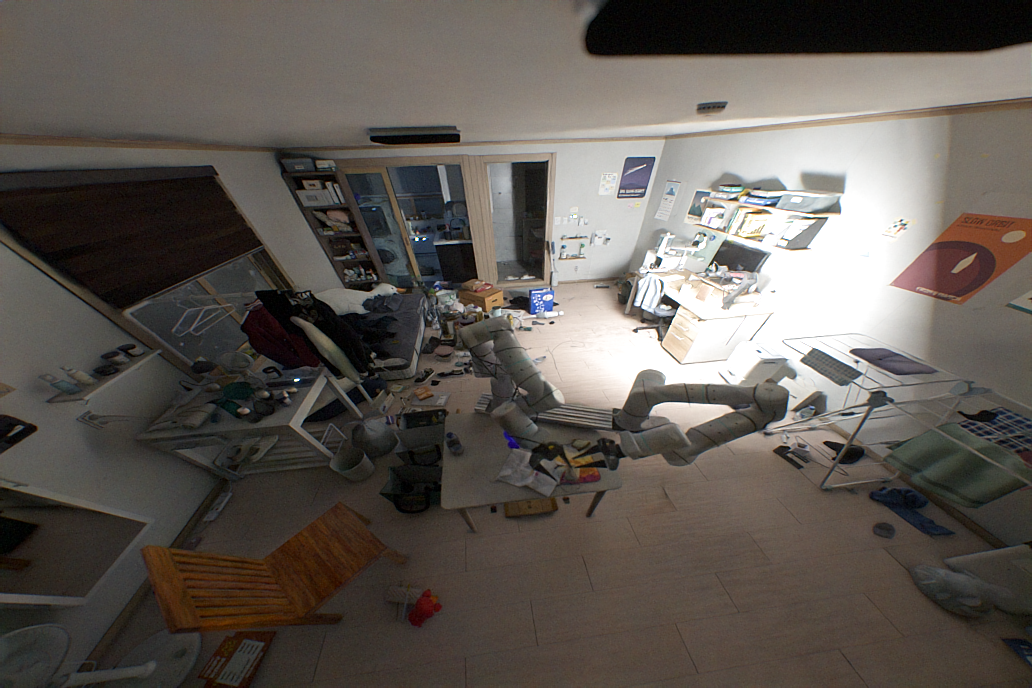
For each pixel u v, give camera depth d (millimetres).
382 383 2742
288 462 2156
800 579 1524
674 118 1675
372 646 1361
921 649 1301
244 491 2027
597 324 3847
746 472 2034
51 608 1224
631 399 1277
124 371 1491
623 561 1614
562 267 4864
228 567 1162
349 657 1333
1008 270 1448
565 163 3748
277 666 1316
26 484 1127
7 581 1074
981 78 868
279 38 419
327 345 1882
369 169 3565
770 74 730
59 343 1387
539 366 3122
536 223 5604
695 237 3436
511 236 5863
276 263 2965
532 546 1689
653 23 235
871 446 2097
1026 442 1369
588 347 3399
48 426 1314
